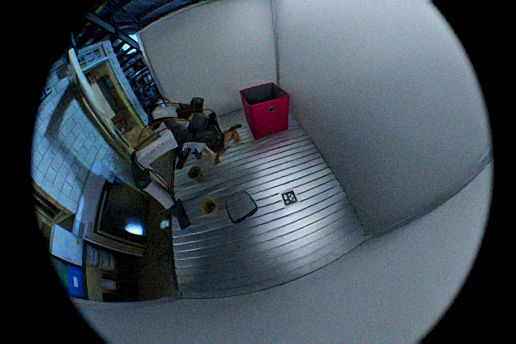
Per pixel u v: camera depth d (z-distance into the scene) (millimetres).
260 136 981
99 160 917
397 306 50
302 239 588
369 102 370
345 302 138
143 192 1616
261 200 729
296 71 786
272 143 957
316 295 229
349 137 550
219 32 680
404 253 148
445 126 116
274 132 1001
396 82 229
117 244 805
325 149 794
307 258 532
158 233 1303
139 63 1970
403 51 152
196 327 150
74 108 431
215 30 658
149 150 395
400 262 133
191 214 711
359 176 545
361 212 568
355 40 287
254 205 716
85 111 632
